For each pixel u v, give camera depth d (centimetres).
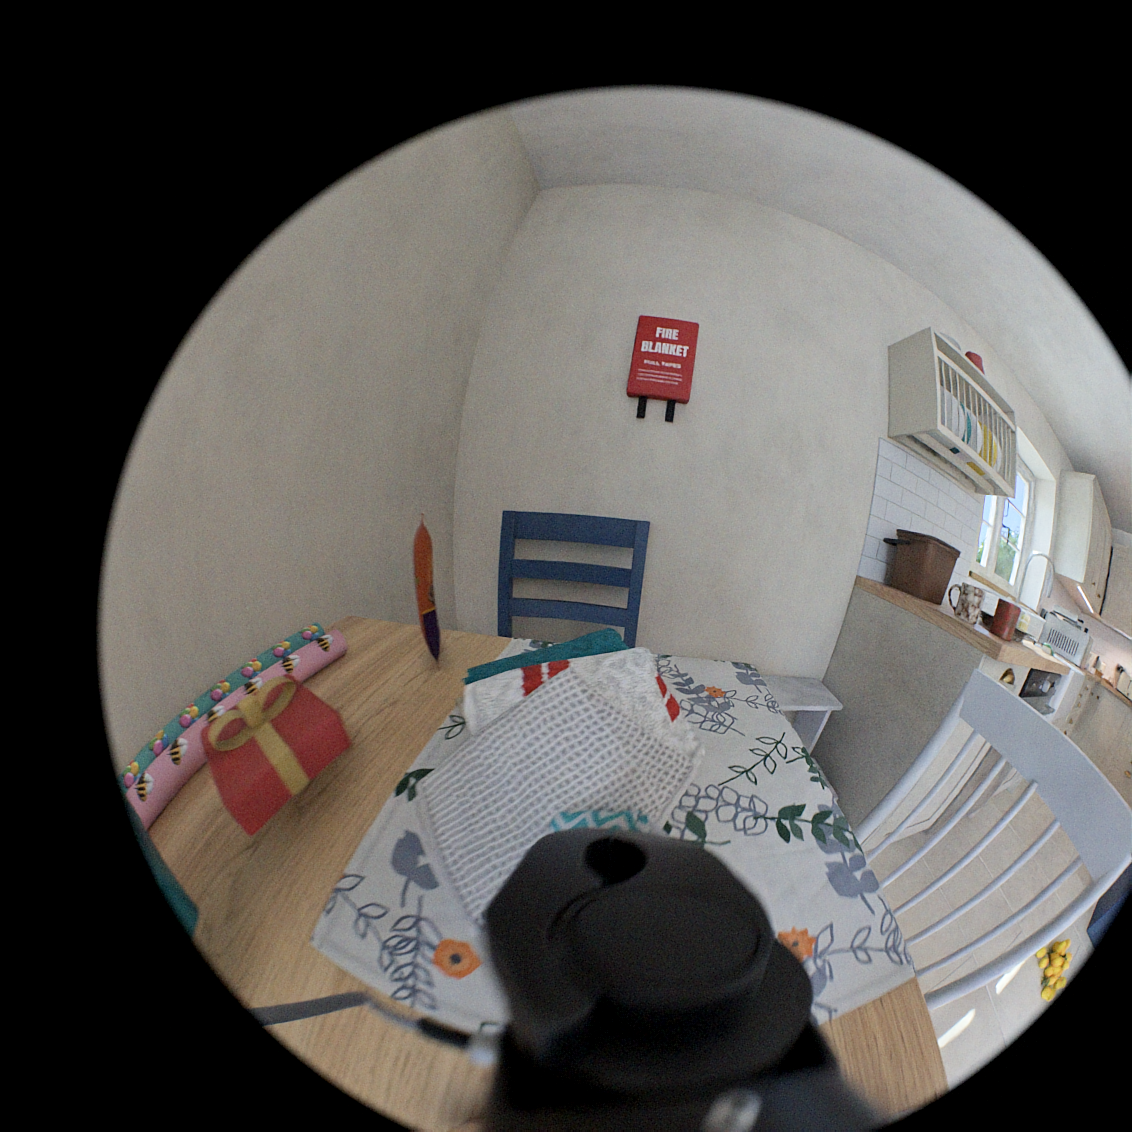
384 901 9.5
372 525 50.1
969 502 78.4
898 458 75.6
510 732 18.9
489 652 41.5
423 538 28.4
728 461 80.8
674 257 50.3
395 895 10.3
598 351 66.7
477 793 17.2
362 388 31.8
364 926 7.3
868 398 68.8
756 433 77.1
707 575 94.1
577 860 7.3
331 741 13.5
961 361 39.1
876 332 56.2
